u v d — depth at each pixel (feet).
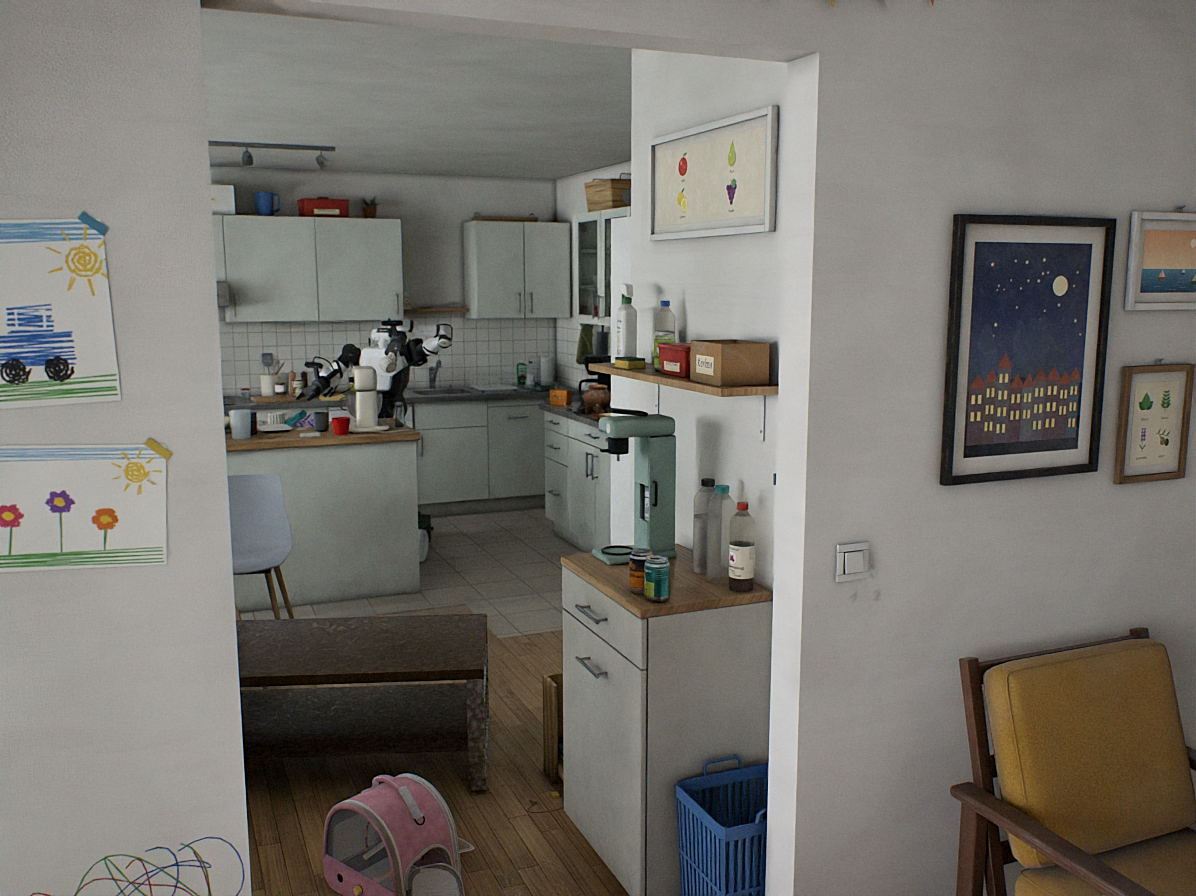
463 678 11.571
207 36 11.245
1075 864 6.909
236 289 23.487
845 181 7.356
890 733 8.253
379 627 12.961
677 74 10.549
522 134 18.792
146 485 5.864
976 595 8.393
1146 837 8.040
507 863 10.365
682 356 9.719
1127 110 8.271
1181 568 9.288
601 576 9.812
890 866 8.456
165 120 5.640
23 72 5.356
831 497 7.703
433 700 13.038
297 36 11.246
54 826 5.941
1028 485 8.439
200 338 5.867
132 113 5.575
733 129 9.560
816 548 7.717
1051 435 8.417
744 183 9.438
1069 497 8.634
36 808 5.890
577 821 10.615
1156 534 9.100
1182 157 8.574
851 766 8.147
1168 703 8.300
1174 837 8.188
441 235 26.252
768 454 9.402
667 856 9.301
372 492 18.790
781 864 8.236
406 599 18.946
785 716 8.047
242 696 13.164
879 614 8.036
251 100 15.241
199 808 6.243
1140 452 8.842
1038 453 8.393
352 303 24.519
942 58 7.523
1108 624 9.030
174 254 5.753
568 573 10.413
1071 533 8.702
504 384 26.879
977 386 8.047
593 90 14.443
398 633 12.741
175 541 5.972
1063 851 7.052
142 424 5.815
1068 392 8.421
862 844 8.307
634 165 11.608
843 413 7.636
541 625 17.517
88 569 5.815
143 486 5.859
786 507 7.852
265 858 10.455
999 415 8.175
